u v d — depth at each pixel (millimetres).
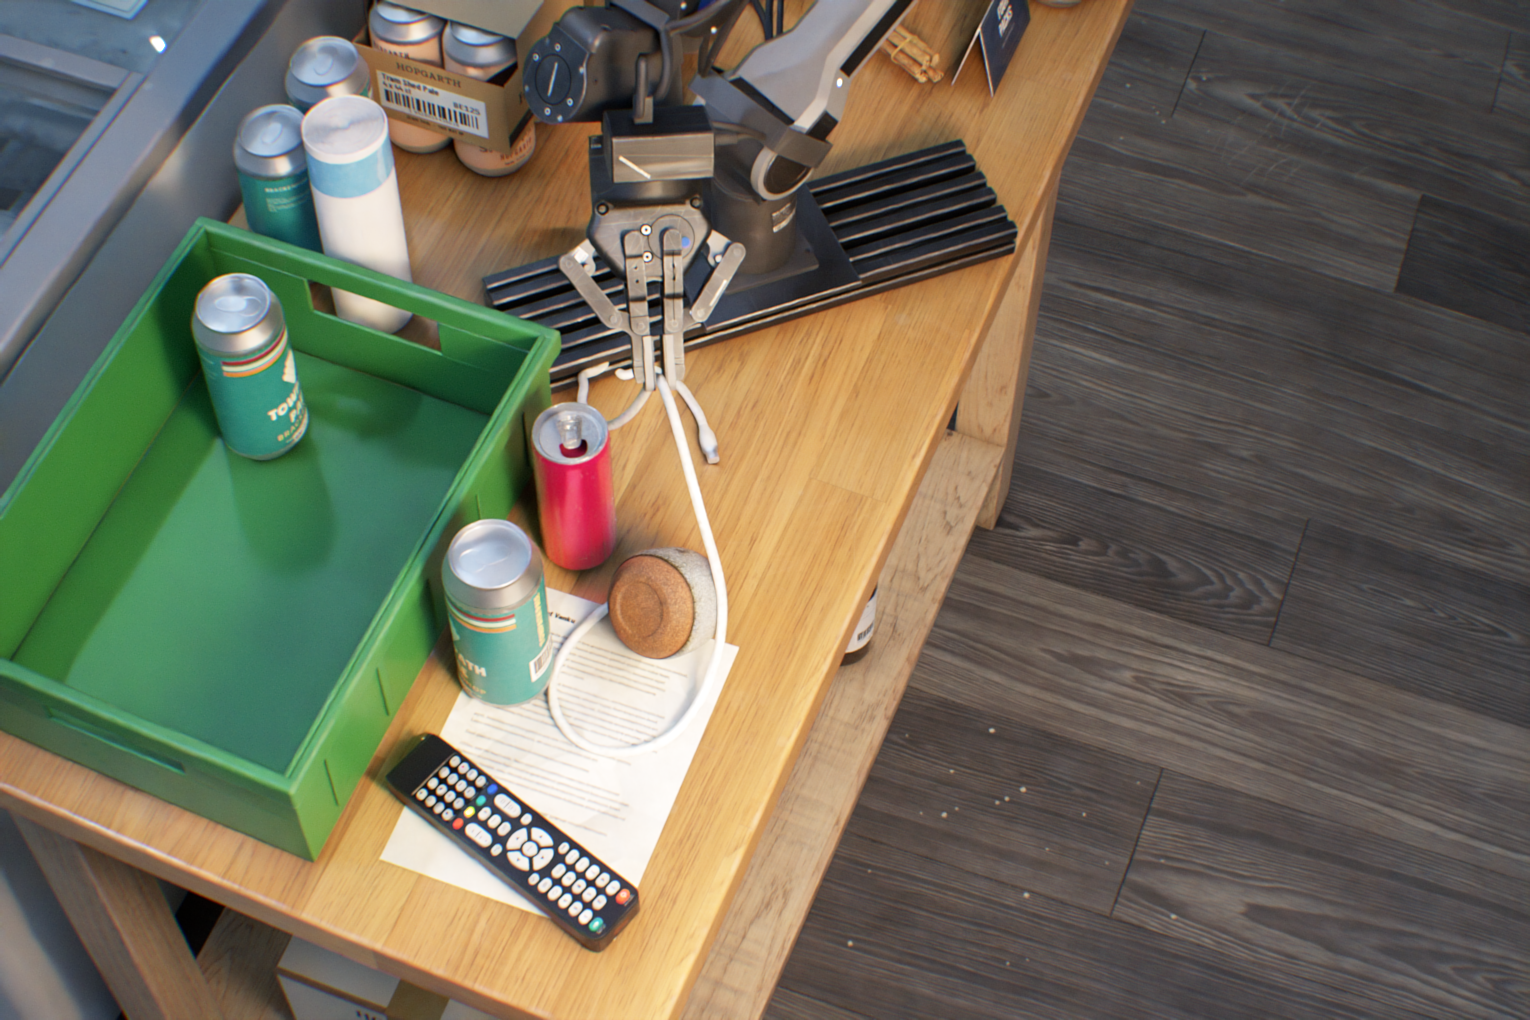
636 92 1431
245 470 1684
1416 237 2928
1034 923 2367
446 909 1492
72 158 1770
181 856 1509
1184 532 2653
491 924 1487
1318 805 2450
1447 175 2994
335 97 1634
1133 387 2773
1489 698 2529
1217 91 3071
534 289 1756
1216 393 2771
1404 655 2561
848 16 1639
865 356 1764
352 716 1488
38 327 1696
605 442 1548
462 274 1804
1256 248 2908
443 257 1814
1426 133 3039
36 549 1577
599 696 1587
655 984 1466
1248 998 2319
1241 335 2824
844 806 2262
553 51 1472
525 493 1684
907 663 2358
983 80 1939
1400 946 2353
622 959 1475
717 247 1557
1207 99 3061
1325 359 2806
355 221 1656
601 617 1620
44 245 1712
